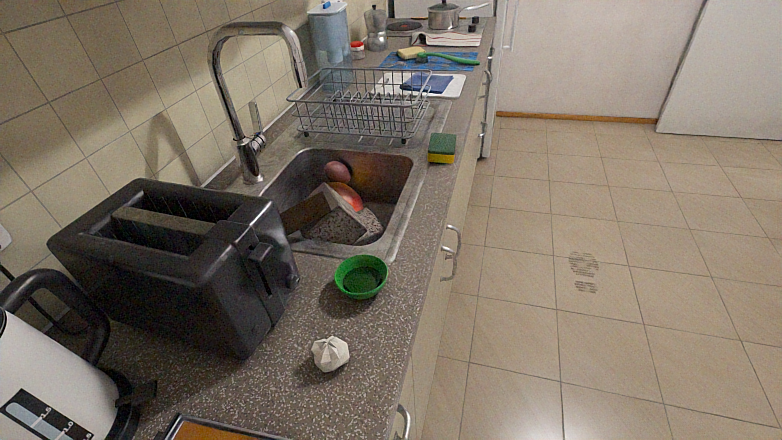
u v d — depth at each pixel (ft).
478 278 5.963
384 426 1.576
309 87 4.547
